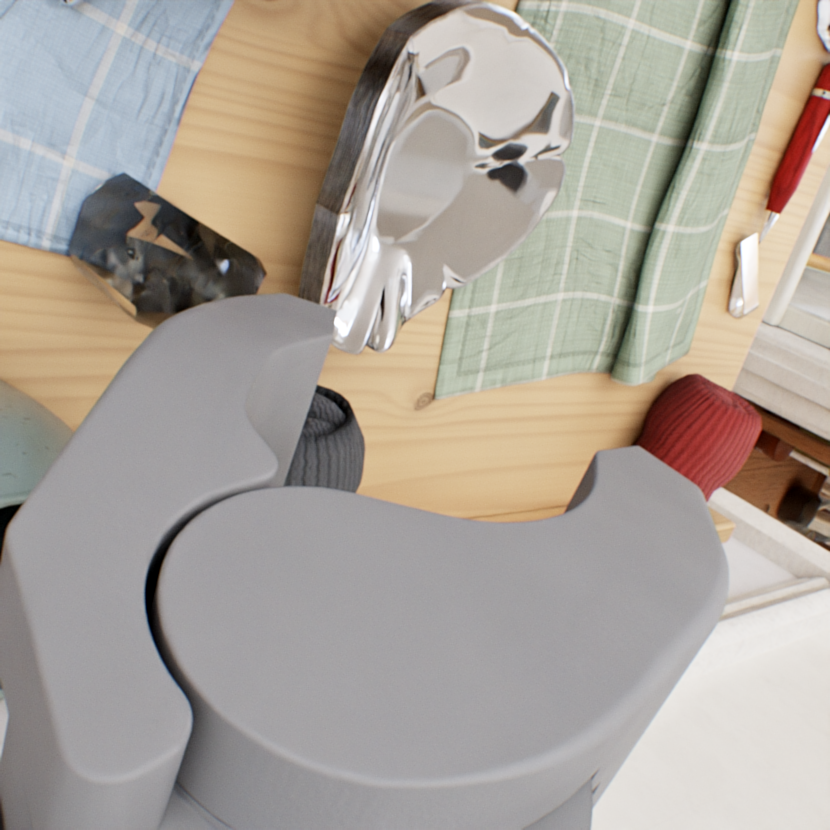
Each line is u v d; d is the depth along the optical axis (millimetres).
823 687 552
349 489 387
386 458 478
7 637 87
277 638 89
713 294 598
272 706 82
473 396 498
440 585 104
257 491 107
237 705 80
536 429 546
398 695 88
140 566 91
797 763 472
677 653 110
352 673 88
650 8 448
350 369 435
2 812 90
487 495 545
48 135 306
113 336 353
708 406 571
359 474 395
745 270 590
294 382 156
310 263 361
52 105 302
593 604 111
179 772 85
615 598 114
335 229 345
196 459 109
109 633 82
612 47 444
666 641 110
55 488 96
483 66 367
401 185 384
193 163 342
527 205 408
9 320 326
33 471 263
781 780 454
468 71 367
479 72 370
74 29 295
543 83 382
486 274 460
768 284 634
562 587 112
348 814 80
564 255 490
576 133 455
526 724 90
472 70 367
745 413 571
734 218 573
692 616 116
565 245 487
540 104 389
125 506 97
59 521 92
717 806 422
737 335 640
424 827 84
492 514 557
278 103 352
